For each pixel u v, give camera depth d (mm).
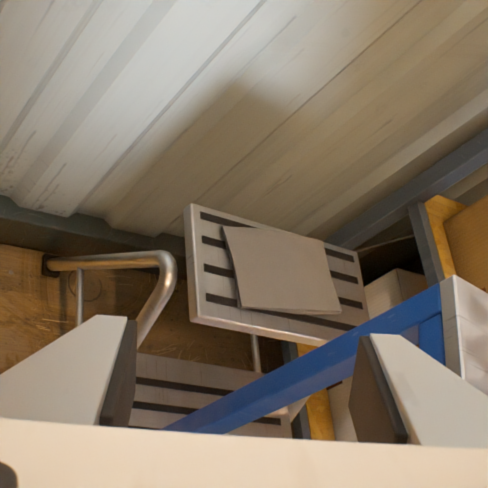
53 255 1405
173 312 1528
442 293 537
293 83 1100
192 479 59
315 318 1073
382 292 1439
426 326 538
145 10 961
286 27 1016
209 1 937
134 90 1076
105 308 1434
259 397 689
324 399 1495
